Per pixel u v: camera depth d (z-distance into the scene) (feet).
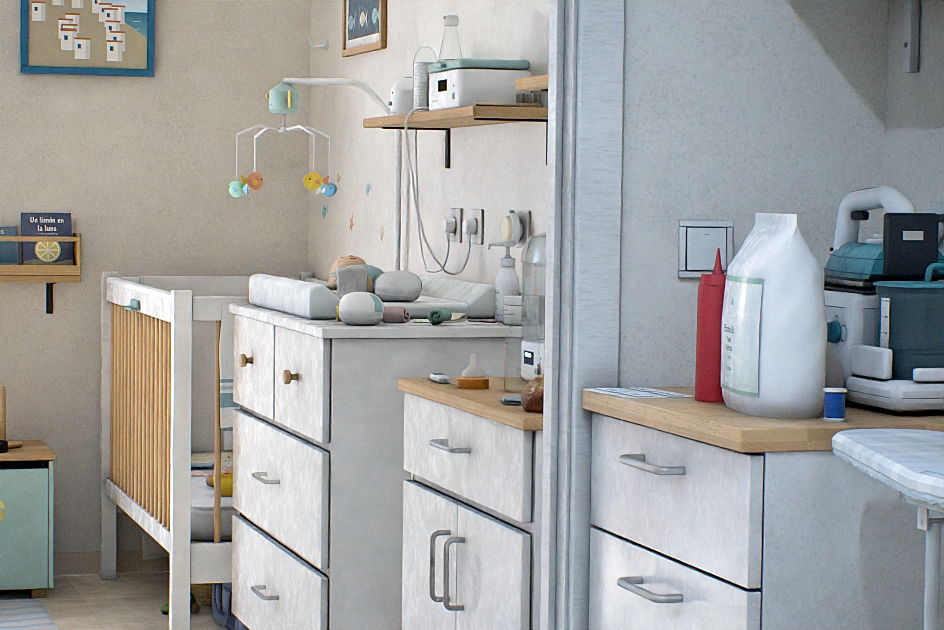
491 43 17.002
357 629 15.149
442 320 15.310
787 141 10.808
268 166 22.724
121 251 22.328
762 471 8.813
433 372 15.208
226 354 18.166
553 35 10.586
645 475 9.852
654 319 10.654
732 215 10.744
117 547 22.480
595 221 10.488
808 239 10.870
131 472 20.537
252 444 17.243
